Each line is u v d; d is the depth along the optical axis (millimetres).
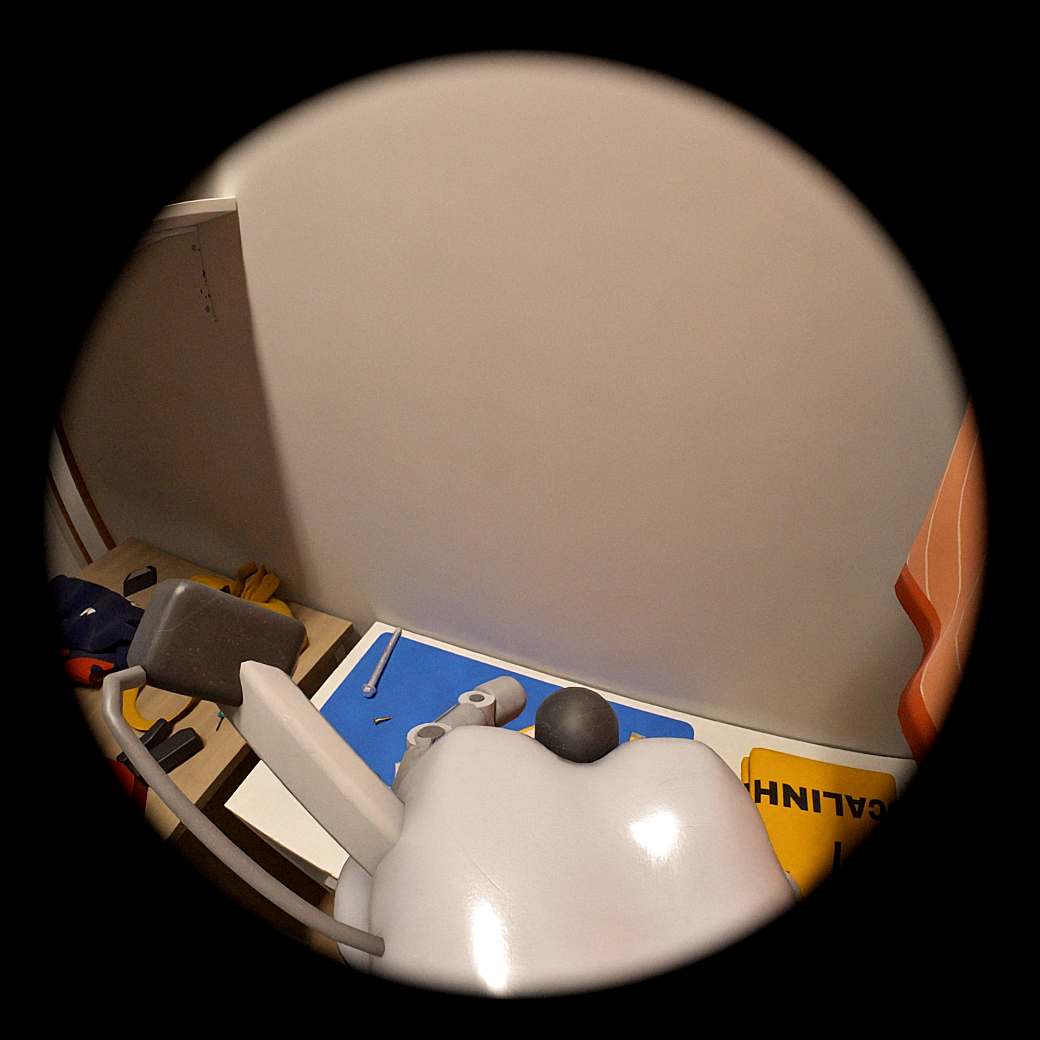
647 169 312
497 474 532
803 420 373
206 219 462
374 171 383
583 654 657
